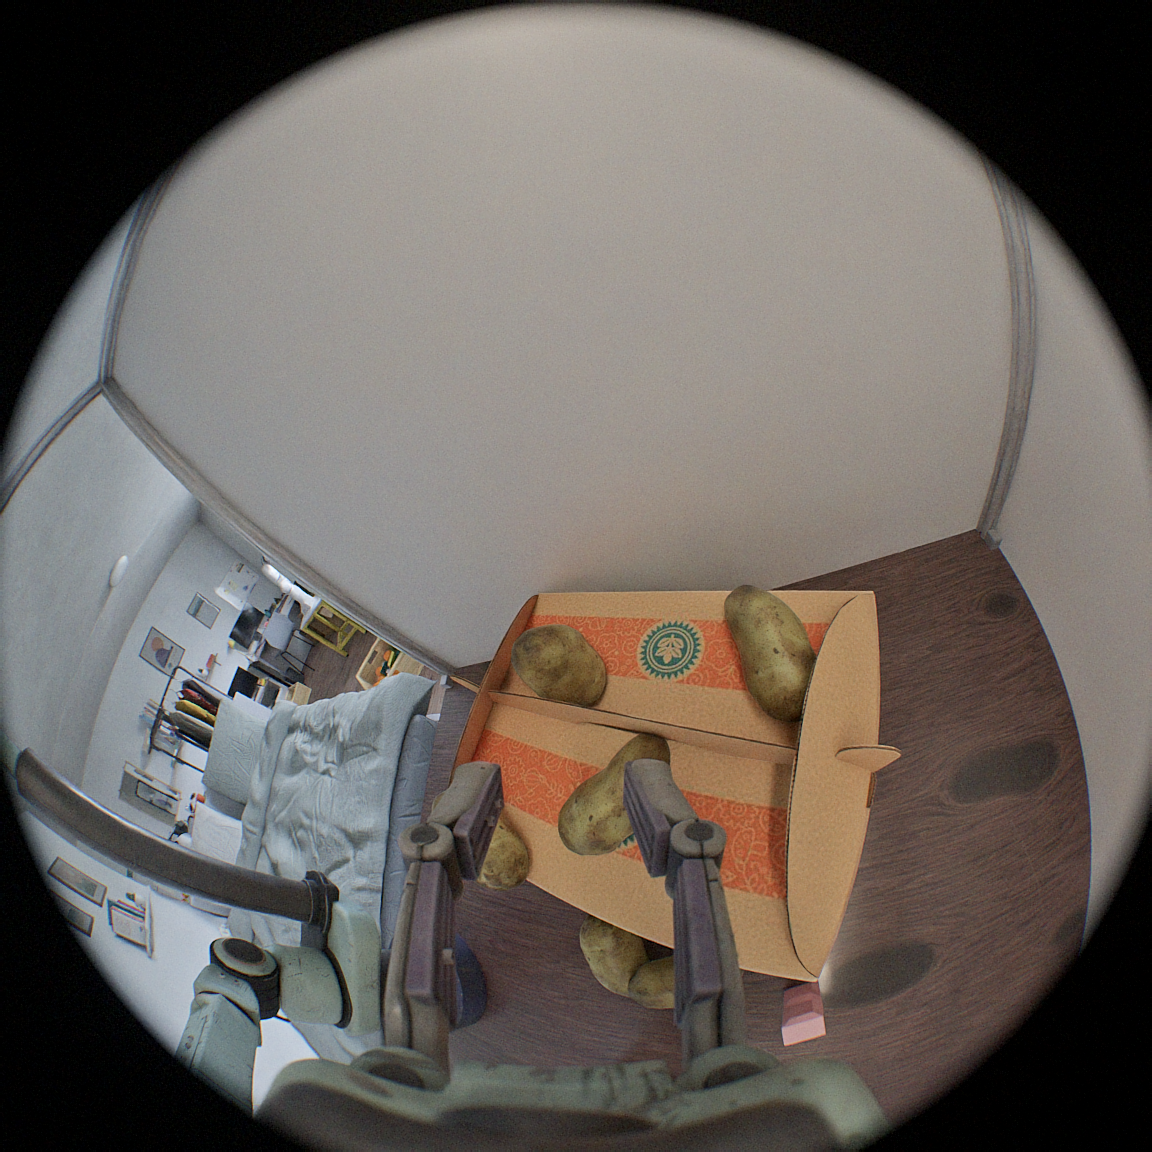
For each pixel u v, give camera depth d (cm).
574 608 38.8
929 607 27.7
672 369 21.4
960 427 18.2
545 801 27.9
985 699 19.5
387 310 17.2
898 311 13.0
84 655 75.5
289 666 348.0
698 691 26.8
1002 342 9.3
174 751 185.7
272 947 16.0
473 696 57.4
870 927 15.9
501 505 32.8
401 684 112.3
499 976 28.2
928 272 9.1
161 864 10.0
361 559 39.6
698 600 31.3
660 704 27.9
